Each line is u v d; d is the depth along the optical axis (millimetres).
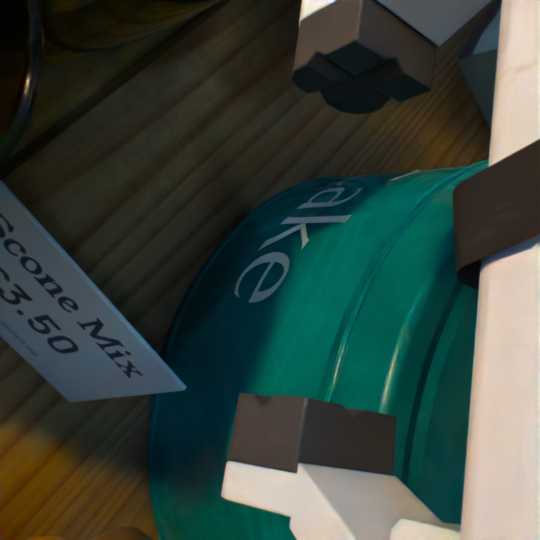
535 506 52
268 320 209
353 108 122
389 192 227
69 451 219
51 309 183
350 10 105
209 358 221
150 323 237
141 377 192
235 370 210
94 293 172
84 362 197
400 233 195
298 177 282
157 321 239
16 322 194
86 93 221
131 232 231
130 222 231
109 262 226
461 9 109
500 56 69
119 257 229
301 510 83
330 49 106
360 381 173
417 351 172
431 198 203
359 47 103
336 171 297
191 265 248
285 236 234
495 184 62
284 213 250
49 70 212
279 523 188
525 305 57
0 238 169
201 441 215
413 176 238
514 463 54
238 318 220
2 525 205
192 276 248
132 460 234
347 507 81
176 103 242
